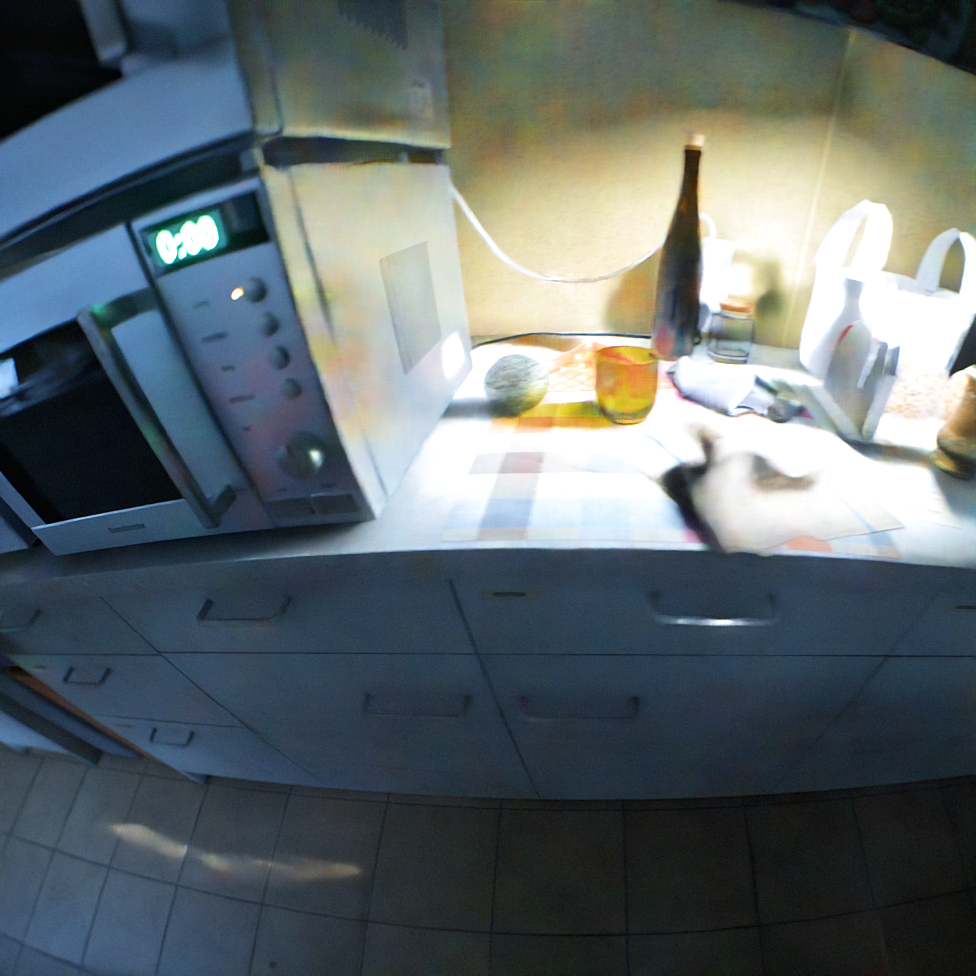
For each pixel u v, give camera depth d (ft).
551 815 3.681
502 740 2.523
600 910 3.259
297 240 0.648
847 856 3.602
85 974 2.130
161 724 2.348
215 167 0.581
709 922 3.251
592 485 1.476
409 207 1.051
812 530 1.414
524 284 2.253
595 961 3.026
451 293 1.552
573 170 1.742
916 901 3.368
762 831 3.714
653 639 1.806
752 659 1.952
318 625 1.621
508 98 1.394
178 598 1.408
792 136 1.587
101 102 0.279
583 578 1.512
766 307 2.424
